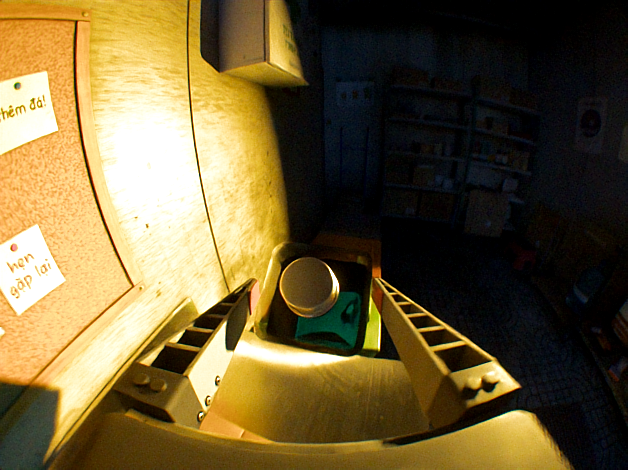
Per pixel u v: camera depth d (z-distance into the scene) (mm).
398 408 245
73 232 168
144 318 292
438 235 2396
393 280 1715
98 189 195
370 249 1060
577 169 1159
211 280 479
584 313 714
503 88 1601
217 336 66
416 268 1843
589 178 1012
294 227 1035
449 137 2401
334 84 2483
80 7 80
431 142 2505
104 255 215
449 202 2410
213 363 60
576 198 1207
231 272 561
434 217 2554
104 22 124
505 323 1153
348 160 2928
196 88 341
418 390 56
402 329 76
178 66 282
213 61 360
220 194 485
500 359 924
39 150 109
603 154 800
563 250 1383
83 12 84
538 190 1830
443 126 2332
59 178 141
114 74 178
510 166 2052
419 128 2470
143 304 292
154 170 297
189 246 402
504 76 1761
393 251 2116
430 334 67
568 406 480
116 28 145
